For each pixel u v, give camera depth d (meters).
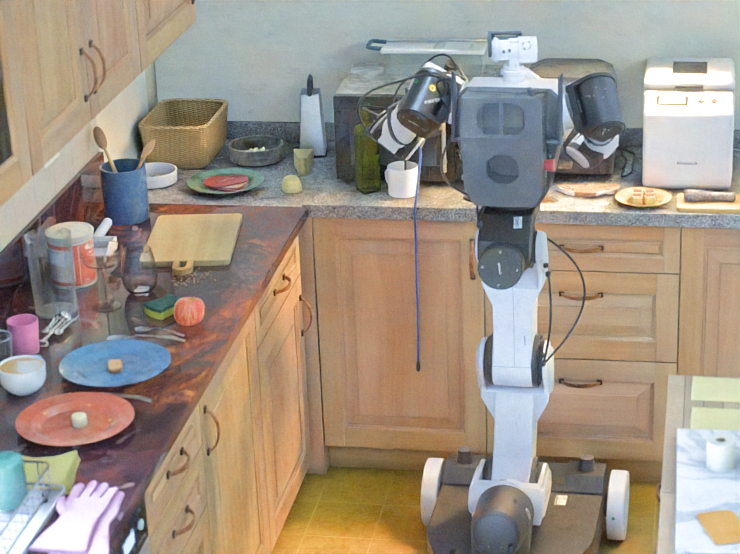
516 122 4.389
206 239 4.969
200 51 5.764
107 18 4.313
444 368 5.393
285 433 5.118
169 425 3.967
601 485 5.077
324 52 5.692
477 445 5.471
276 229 5.067
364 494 5.479
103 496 3.648
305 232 5.304
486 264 4.489
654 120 5.161
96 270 4.834
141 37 4.576
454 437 5.475
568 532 4.893
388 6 5.598
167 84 5.827
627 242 5.145
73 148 5.056
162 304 4.528
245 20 5.698
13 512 3.624
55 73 3.978
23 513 3.574
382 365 5.426
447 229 5.221
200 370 4.225
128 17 4.471
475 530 4.657
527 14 5.530
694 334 5.209
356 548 5.187
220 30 5.725
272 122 5.798
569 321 5.264
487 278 4.499
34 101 3.855
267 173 5.518
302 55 5.709
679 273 5.159
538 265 4.657
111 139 5.412
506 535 4.633
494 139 4.414
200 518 4.251
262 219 5.146
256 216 5.171
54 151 3.986
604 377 5.311
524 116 4.380
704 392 4.006
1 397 4.131
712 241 5.092
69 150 5.024
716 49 5.467
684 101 5.167
